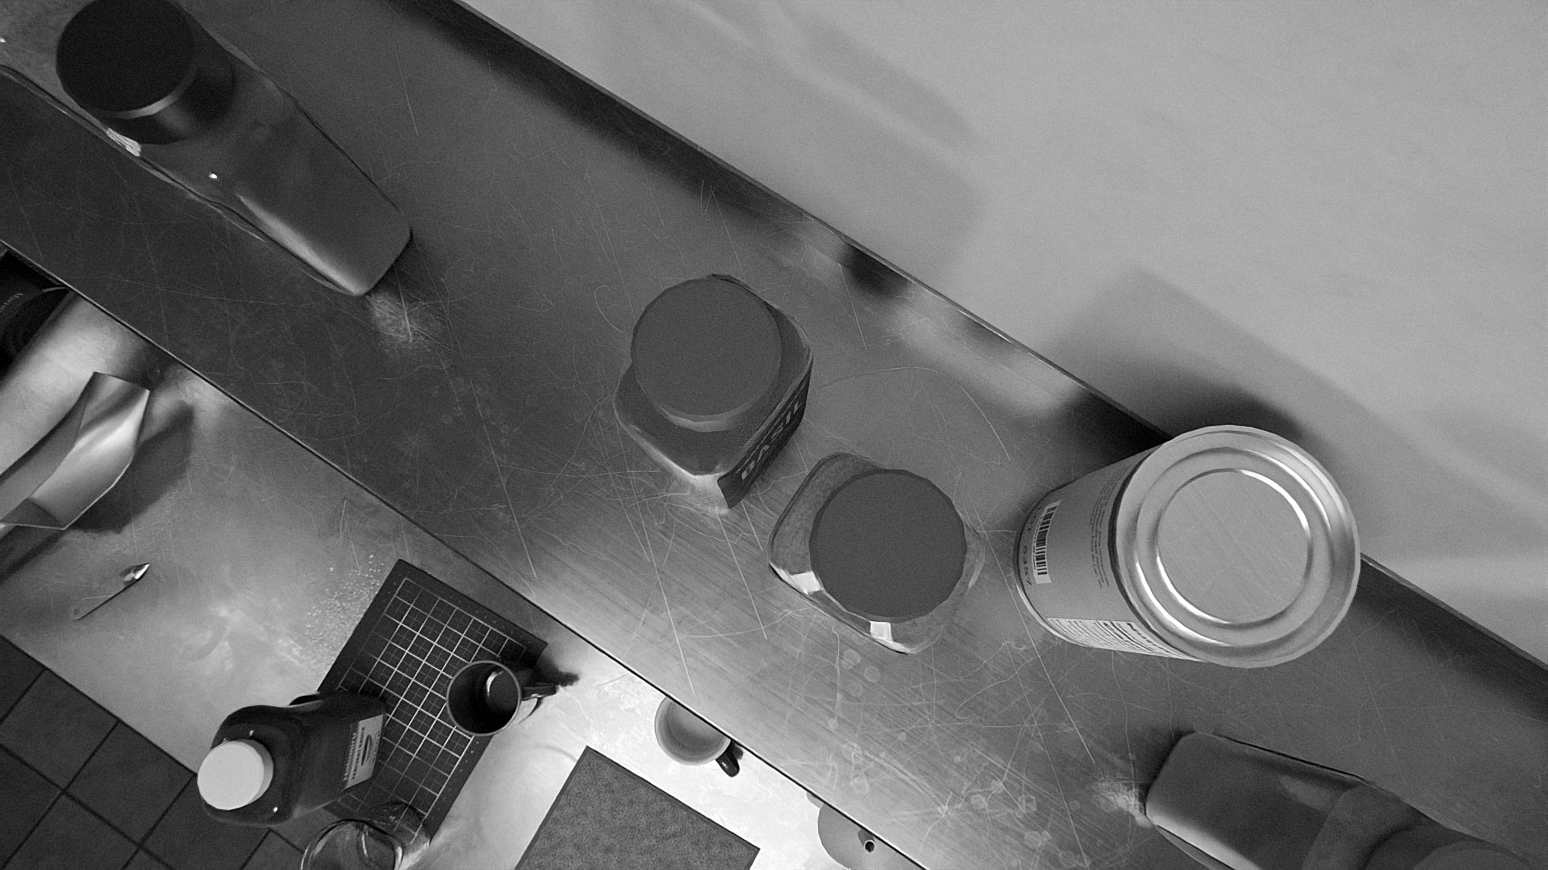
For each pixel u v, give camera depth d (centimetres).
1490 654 55.5
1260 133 30.2
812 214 57.7
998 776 55.7
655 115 58.3
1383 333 35.5
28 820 196.6
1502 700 56.7
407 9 64.4
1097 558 43.1
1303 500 41.2
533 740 112.6
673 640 57.0
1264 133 30.1
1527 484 38.8
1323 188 30.7
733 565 57.8
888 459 59.1
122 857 195.4
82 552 116.2
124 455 118.0
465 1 59.9
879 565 37.5
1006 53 33.9
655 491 58.6
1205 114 30.8
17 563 115.9
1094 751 56.0
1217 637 40.1
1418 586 53.9
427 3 63.1
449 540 58.0
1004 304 53.0
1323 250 33.3
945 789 55.6
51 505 116.6
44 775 198.4
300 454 118.5
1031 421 59.5
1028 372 58.8
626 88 57.2
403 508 58.3
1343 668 57.0
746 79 47.2
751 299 39.4
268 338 60.2
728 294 39.5
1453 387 35.9
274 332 60.3
